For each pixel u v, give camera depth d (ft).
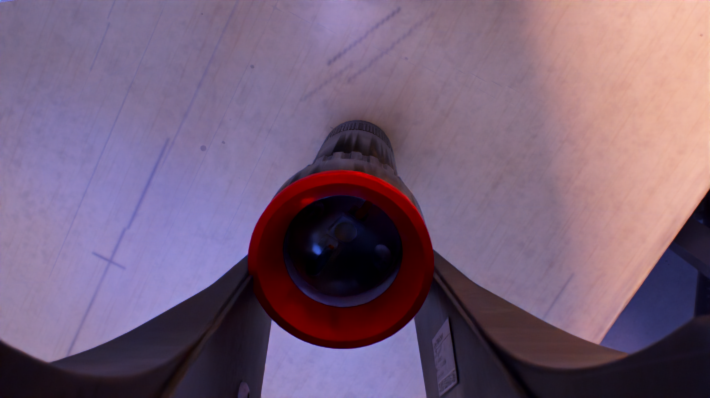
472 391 0.296
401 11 0.724
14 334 0.847
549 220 0.785
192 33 0.737
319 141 0.766
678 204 0.775
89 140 0.774
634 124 0.751
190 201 0.791
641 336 3.844
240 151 0.772
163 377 0.227
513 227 0.788
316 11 0.727
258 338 0.417
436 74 0.742
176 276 0.818
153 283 0.822
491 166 0.769
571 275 0.803
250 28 0.734
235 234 0.801
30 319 0.840
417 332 0.465
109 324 0.839
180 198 0.790
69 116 0.767
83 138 0.774
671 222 0.781
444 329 0.353
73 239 0.809
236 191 0.786
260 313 0.421
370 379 0.850
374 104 0.753
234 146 0.771
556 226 0.787
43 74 0.754
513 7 0.720
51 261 0.818
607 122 0.751
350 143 0.569
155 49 0.743
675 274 3.734
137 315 0.834
